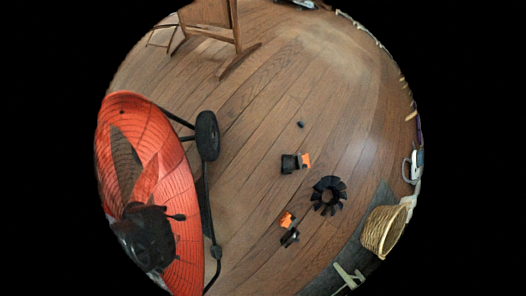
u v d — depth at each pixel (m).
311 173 0.713
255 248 0.651
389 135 0.754
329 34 0.906
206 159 0.584
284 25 0.902
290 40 0.861
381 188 0.691
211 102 0.769
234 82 0.790
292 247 0.651
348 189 0.699
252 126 0.747
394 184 0.699
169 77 0.806
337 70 0.822
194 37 0.878
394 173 0.711
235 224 0.670
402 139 0.754
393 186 0.697
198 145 0.535
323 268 0.622
